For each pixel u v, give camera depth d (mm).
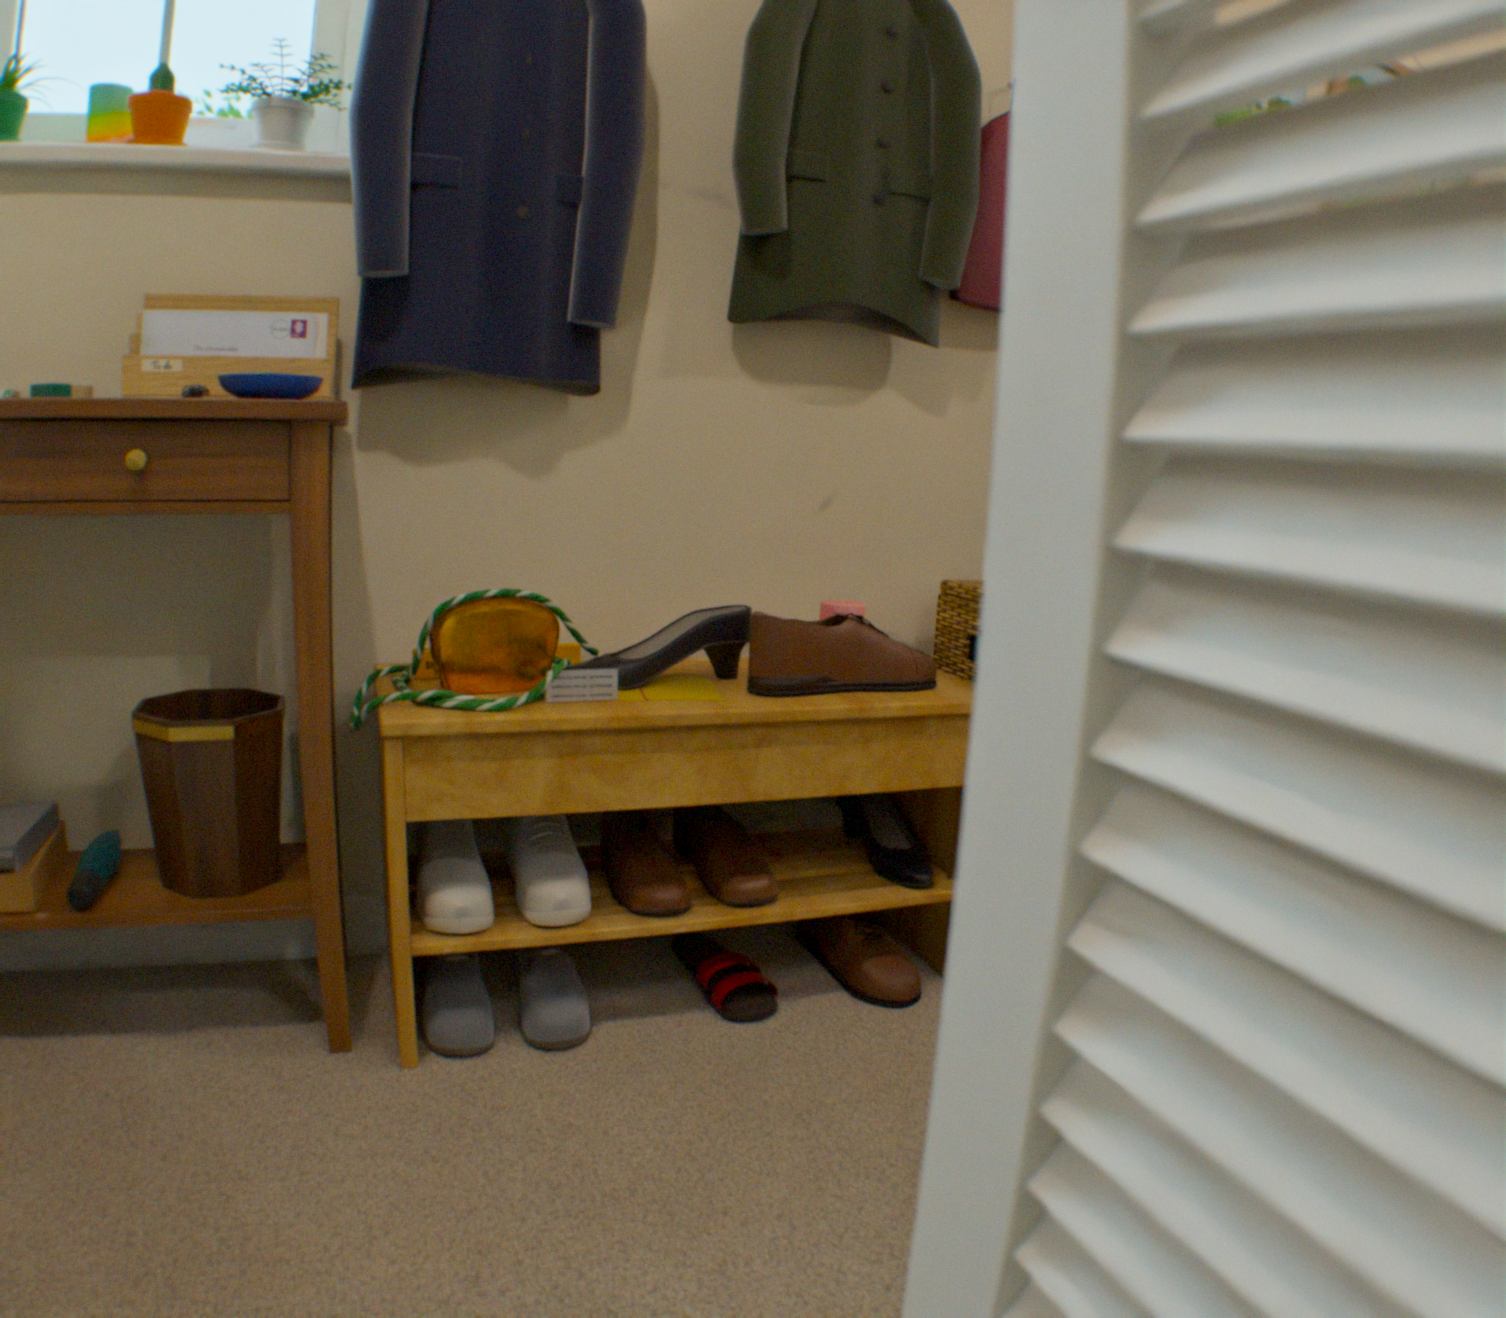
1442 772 213
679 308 1565
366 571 1469
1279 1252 241
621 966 1588
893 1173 1120
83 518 1309
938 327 1659
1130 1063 293
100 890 1184
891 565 1775
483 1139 1132
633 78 1358
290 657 1450
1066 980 322
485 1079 1254
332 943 1248
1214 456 282
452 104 1296
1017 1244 340
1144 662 284
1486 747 190
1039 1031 324
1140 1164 288
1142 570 303
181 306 1274
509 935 1295
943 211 1561
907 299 1597
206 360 1203
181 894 1233
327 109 1468
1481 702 196
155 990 1365
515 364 1402
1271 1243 244
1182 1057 281
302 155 1297
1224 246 271
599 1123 1185
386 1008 1399
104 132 1260
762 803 1768
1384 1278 203
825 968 1617
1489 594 189
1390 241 216
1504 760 185
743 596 1689
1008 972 340
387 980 1479
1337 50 210
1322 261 232
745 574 1683
